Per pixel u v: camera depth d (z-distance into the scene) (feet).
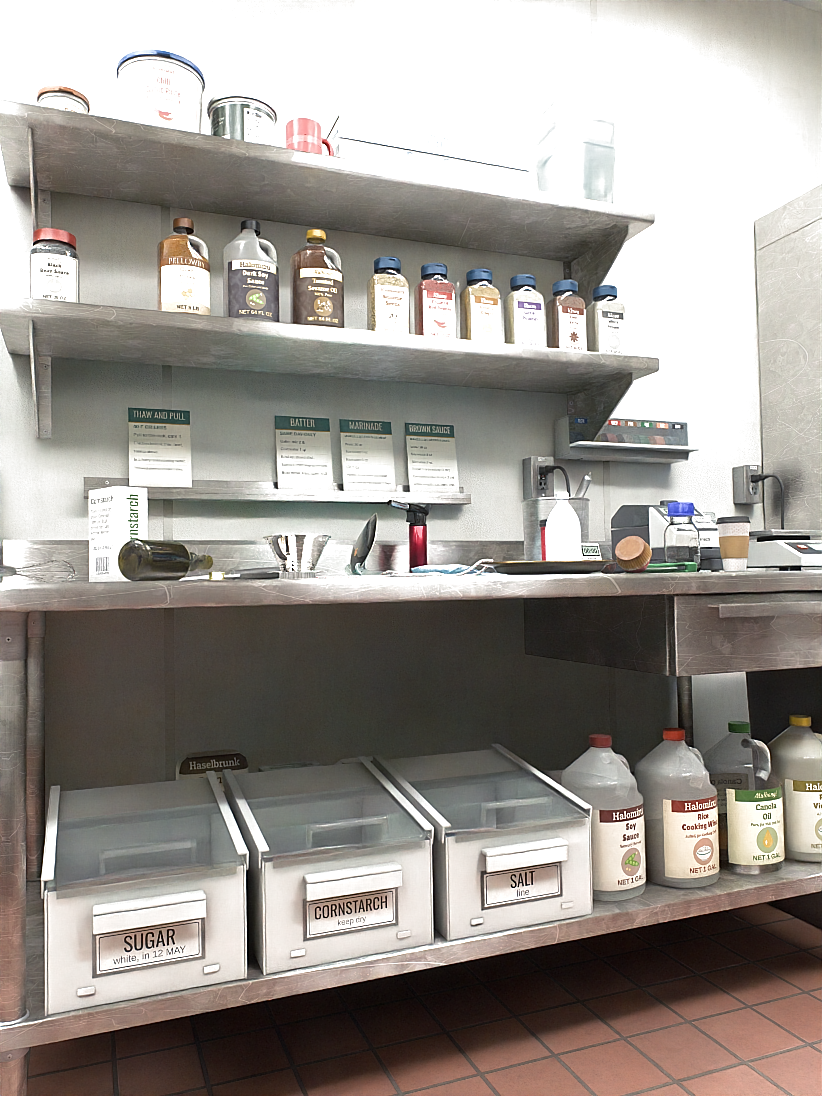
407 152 6.456
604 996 5.796
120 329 5.573
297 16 6.992
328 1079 4.884
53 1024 3.910
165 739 6.384
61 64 6.311
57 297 5.506
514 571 5.090
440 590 4.519
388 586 4.414
